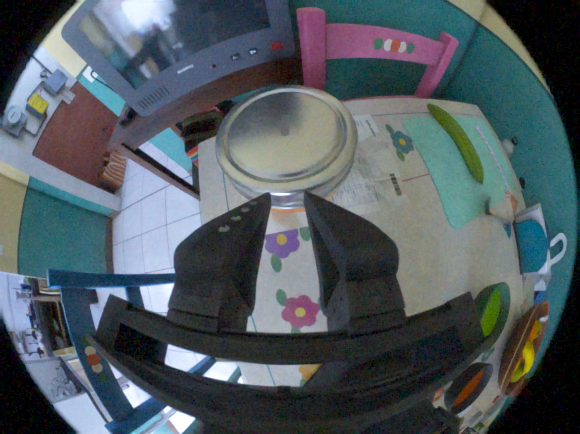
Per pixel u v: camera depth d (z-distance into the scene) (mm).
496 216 171
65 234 673
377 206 222
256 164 163
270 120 174
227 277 56
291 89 184
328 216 76
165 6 84
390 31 143
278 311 211
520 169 288
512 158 331
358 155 242
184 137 629
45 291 529
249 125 176
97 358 129
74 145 769
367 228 62
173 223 1128
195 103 348
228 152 174
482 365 74
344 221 70
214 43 192
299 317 205
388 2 222
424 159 223
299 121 168
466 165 206
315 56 200
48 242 477
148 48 143
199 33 162
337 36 169
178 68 215
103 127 1147
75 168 816
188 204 1141
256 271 94
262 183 158
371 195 227
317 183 151
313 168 156
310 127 165
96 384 84
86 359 102
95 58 89
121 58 128
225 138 179
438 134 228
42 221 436
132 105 237
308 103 173
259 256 99
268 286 220
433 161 219
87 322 155
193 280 54
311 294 211
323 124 164
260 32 195
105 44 80
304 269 219
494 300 114
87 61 80
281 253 228
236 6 131
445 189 207
